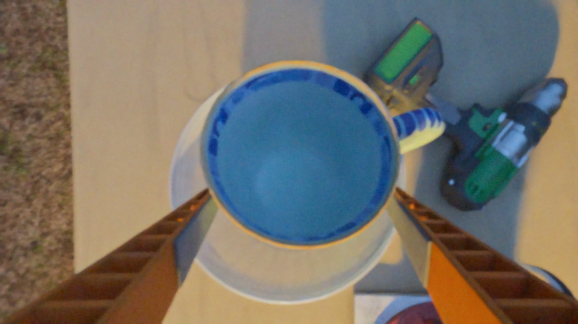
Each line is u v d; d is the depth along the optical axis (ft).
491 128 1.470
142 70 1.645
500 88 1.627
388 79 1.430
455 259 0.278
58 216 3.976
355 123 0.515
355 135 0.531
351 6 1.682
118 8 1.684
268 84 0.488
